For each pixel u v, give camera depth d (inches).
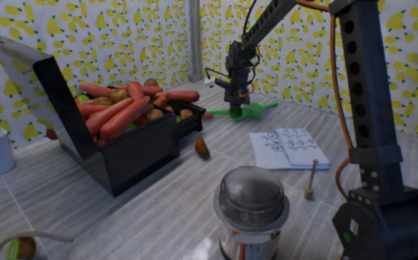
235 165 26.12
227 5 41.50
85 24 31.90
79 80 33.19
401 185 11.43
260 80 42.53
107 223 19.81
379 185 11.33
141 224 19.67
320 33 33.51
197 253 17.41
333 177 24.13
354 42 12.77
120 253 17.51
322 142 29.66
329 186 23.05
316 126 33.12
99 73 35.14
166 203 21.59
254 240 13.36
